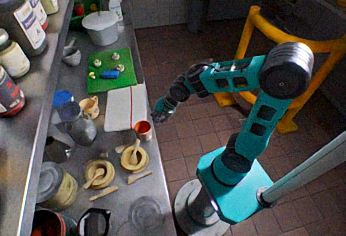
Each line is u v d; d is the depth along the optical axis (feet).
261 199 2.522
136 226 2.376
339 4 6.386
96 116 3.399
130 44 4.767
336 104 7.313
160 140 6.501
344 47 4.173
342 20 6.223
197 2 9.182
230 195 2.586
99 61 4.121
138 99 3.637
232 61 1.640
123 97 3.669
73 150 2.766
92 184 2.576
